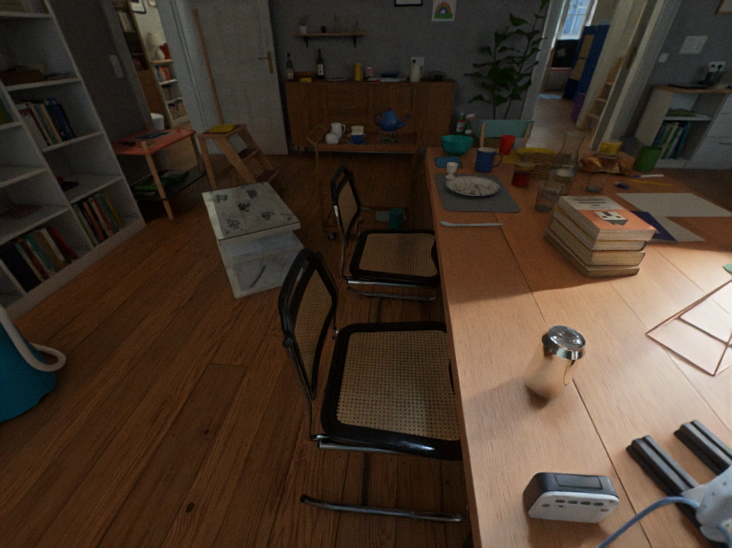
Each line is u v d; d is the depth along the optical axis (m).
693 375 0.619
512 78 3.722
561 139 4.904
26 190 2.082
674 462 0.465
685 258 0.939
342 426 0.854
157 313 1.892
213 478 1.180
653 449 0.484
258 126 4.210
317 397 1.440
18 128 1.846
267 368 1.569
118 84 2.916
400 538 1.033
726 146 3.584
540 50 3.602
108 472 1.200
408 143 2.199
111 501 1.125
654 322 0.733
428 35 3.665
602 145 1.606
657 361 0.646
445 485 1.153
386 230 1.708
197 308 1.923
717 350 0.667
